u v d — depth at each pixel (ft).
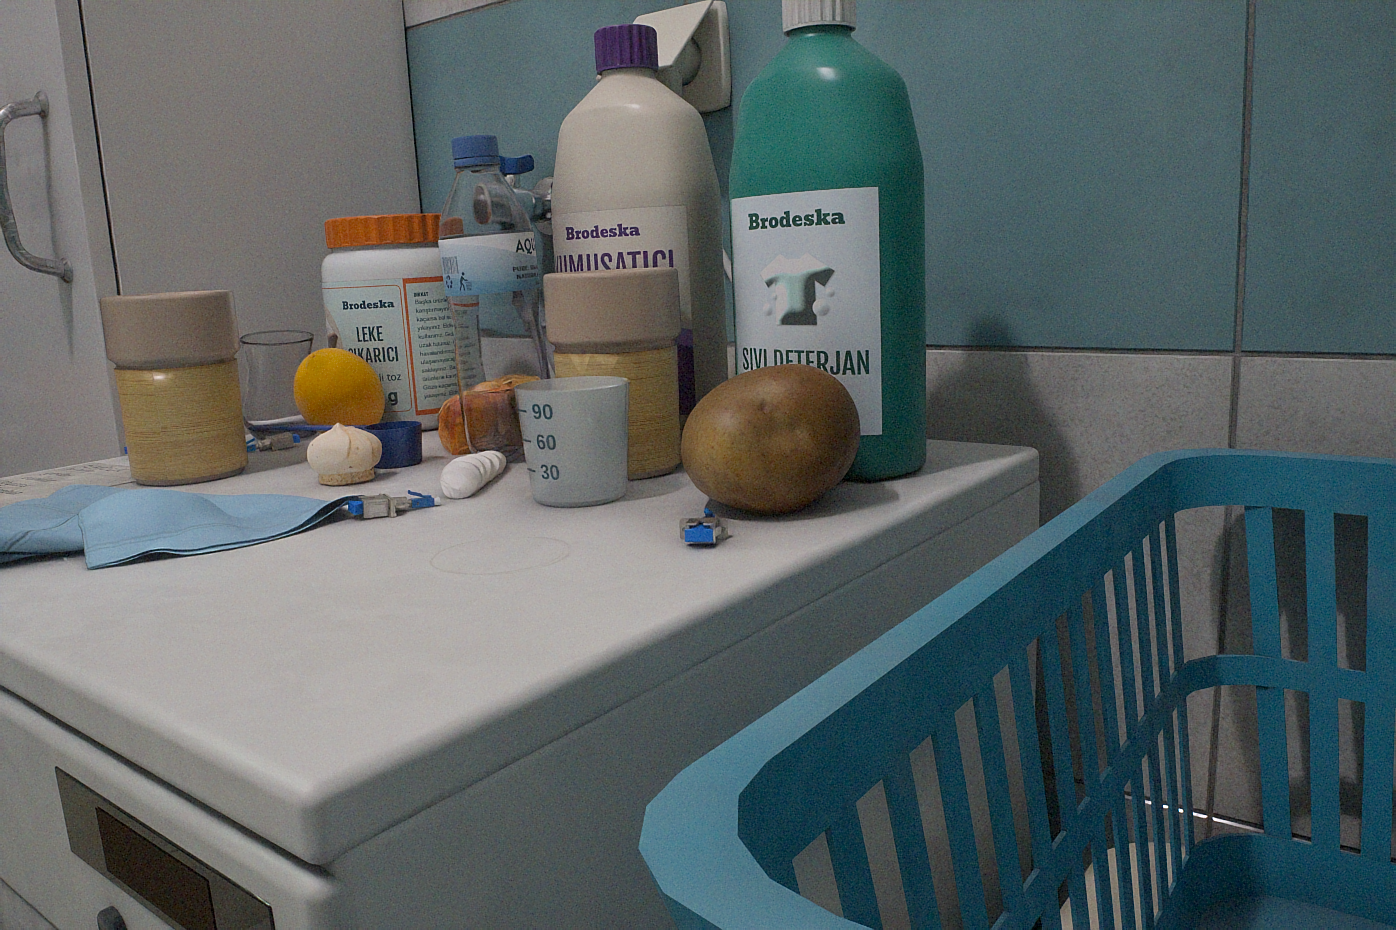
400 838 0.930
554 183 2.248
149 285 2.741
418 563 1.506
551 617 1.250
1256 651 1.927
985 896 2.112
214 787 0.954
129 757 1.072
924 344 1.909
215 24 2.815
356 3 3.149
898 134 1.793
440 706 1.010
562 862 1.102
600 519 1.712
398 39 3.279
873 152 1.768
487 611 1.283
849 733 0.955
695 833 0.736
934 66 2.281
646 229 2.122
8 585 1.487
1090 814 1.462
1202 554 2.128
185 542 1.620
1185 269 2.048
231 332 2.200
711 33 2.575
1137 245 2.094
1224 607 2.125
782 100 1.833
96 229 2.628
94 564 1.553
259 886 0.921
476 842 1.003
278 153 2.996
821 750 0.916
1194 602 2.155
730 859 0.707
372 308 2.631
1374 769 1.820
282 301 3.047
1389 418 1.881
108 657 1.181
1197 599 2.150
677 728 1.242
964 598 1.202
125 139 2.658
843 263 1.804
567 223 2.215
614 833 1.166
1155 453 1.964
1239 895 1.914
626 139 2.114
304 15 3.019
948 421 2.419
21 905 1.445
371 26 3.198
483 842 1.010
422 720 0.980
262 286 2.994
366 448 2.079
